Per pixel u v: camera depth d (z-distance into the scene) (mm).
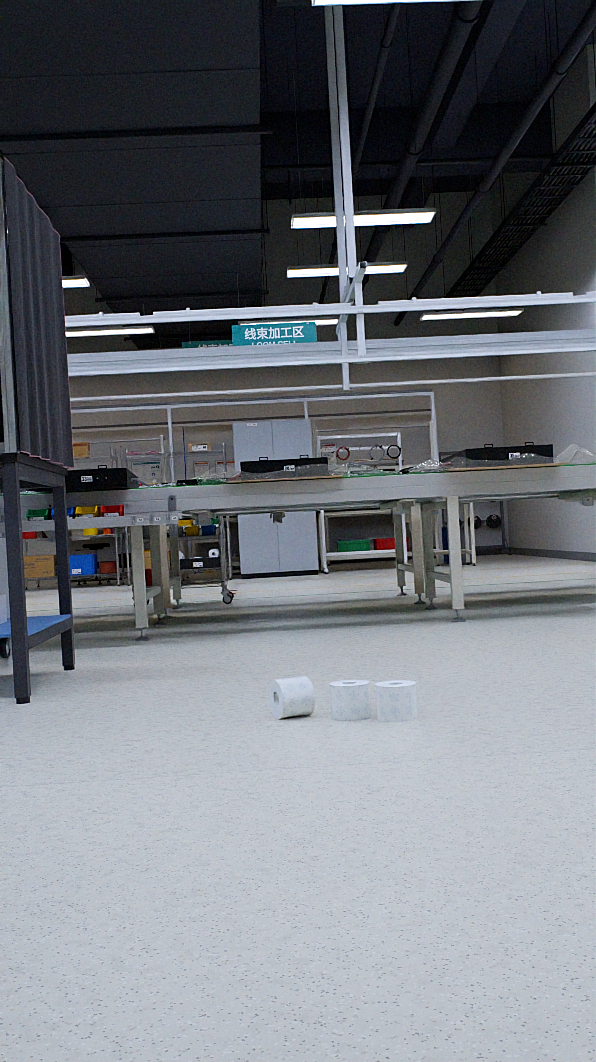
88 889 1596
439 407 15277
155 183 8067
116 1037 1117
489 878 1546
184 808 2038
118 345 15082
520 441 14335
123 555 12347
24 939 1408
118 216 8840
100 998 1214
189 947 1350
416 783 2133
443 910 1429
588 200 10938
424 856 1665
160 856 1741
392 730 2695
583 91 10905
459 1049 1051
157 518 5113
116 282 11109
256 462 5325
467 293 15296
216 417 15140
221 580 7830
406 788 2098
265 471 5325
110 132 6994
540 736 2521
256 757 2462
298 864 1660
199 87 6379
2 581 4774
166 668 4216
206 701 3328
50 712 3282
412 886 1530
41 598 10106
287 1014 1148
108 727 2963
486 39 9400
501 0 8707
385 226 11410
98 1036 1121
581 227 11215
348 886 1545
